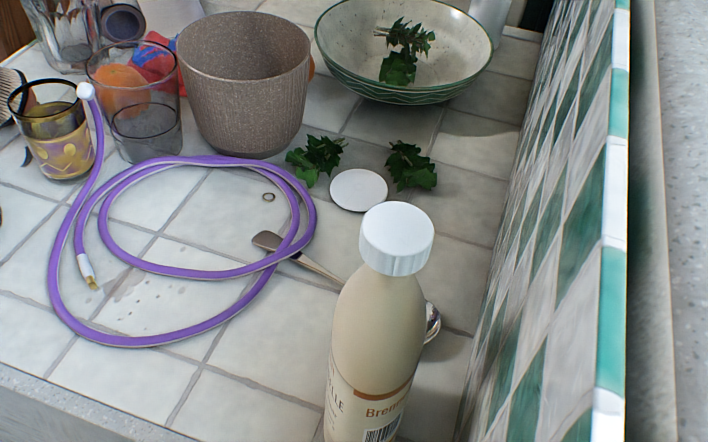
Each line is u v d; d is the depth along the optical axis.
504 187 0.601
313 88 0.699
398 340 0.289
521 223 0.374
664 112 0.213
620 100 0.217
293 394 0.428
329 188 0.581
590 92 0.262
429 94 0.622
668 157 0.195
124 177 0.560
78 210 0.531
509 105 0.703
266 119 0.551
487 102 0.704
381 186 0.574
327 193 0.576
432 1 0.748
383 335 0.285
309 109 0.669
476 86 0.727
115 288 0.481
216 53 0.614
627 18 0.264
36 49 0.711
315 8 0.835
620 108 0.214
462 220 0.563
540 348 0.204
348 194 0.563
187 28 0.568
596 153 0.208
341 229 0.543
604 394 0.134
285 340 0.458
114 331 0.453
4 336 0.443
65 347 0.441
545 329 0.205
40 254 0.499
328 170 0.586
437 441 0.412
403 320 0.287
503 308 0.337
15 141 0.595
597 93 0.244
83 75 0.681
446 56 0.736
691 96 0.216
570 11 0.495
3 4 1.735
